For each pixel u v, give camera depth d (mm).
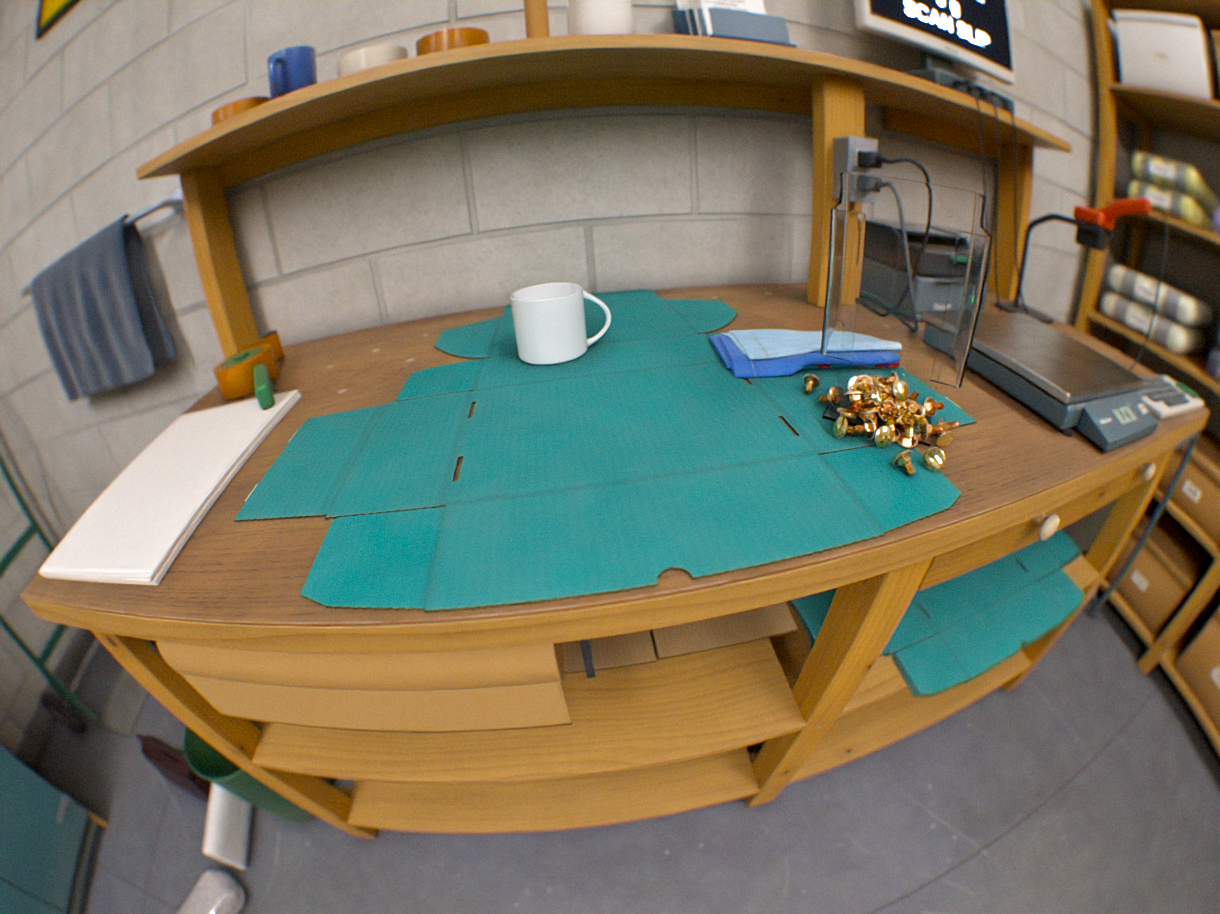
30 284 499
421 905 585
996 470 319
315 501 351
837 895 548
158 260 655
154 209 547
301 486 372
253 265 719
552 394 490
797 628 654
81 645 930
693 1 512
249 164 600
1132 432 305
